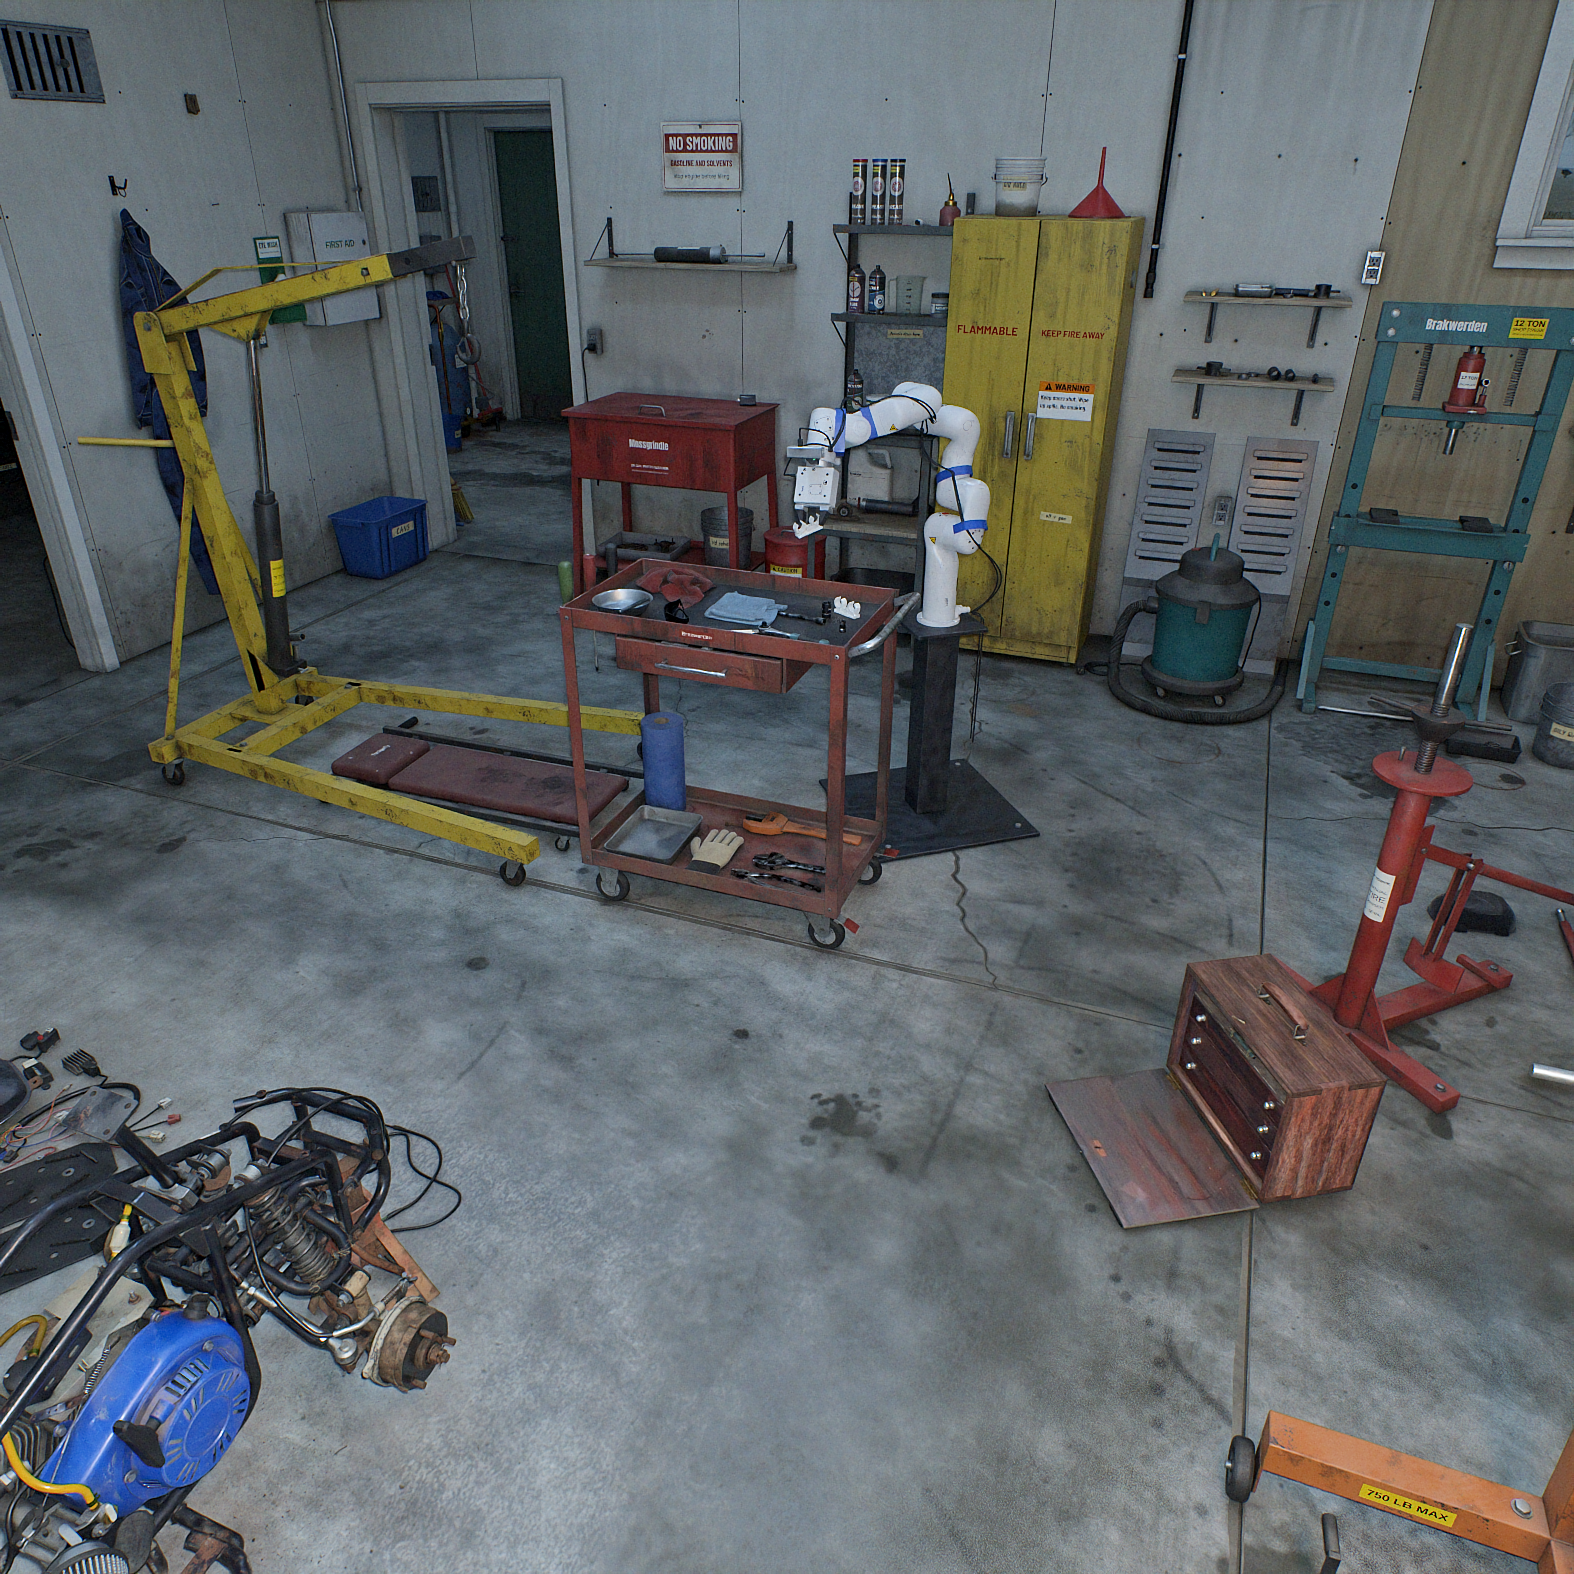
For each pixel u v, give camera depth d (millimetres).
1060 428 4315
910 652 4897
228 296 3255
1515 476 4243
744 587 3089
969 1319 2065
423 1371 1780
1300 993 2392
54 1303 1553
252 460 5199
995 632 4756
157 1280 1727
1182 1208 2264
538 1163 2385
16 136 3996
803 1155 2406
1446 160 3917
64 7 4073
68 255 4241
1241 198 4175
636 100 4788
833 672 2624
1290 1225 2251
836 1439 1870
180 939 3070
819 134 4592
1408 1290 2121
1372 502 4450
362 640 5001
